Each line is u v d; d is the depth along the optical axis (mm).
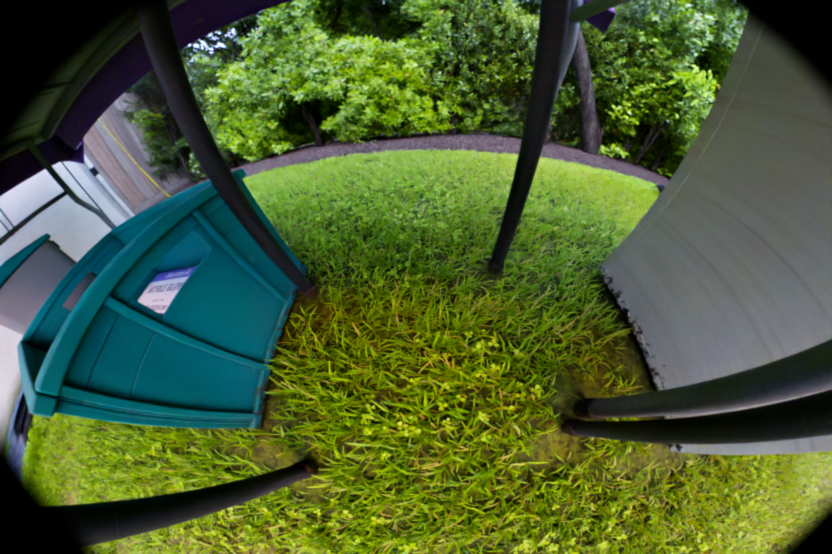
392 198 511
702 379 123
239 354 171
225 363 150
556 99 1142
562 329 249
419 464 158
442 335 243
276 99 817
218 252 151
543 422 184
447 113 1243
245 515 78
